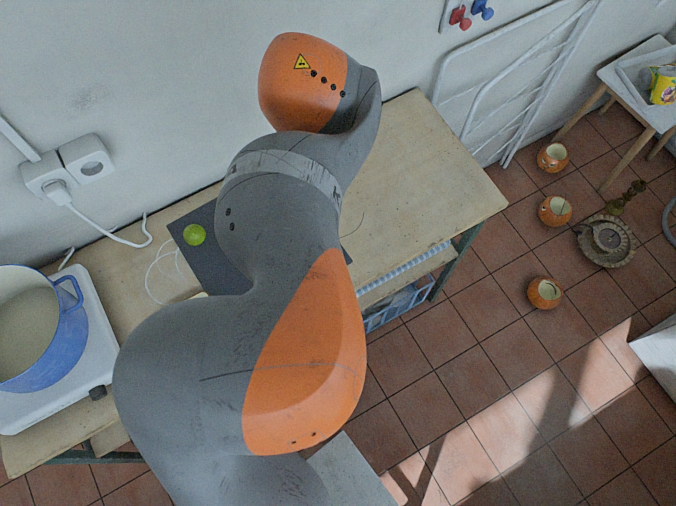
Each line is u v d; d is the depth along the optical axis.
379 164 1.253
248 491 0.467
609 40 1.750
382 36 1.110
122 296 1.129
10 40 0.706
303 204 0.500
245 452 0.418
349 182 0.612
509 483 1.735
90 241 1.186
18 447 1.014
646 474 1.744
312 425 0.400
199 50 0.887
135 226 1.193
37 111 0.822
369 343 1.915
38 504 1.716
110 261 1.160
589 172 2.183
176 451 0.432
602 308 1.961
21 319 1.030
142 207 1.180
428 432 1.796
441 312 1.957
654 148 2.127
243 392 0.389
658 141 2.094
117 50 0.805
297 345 0.402
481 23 1.264
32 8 0.685
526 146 2.233
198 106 1.000
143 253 1.167
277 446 0.408
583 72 1.870
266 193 0.501
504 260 2.035
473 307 1.964
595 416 1.815
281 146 0.538
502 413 1.820
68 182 0.925
